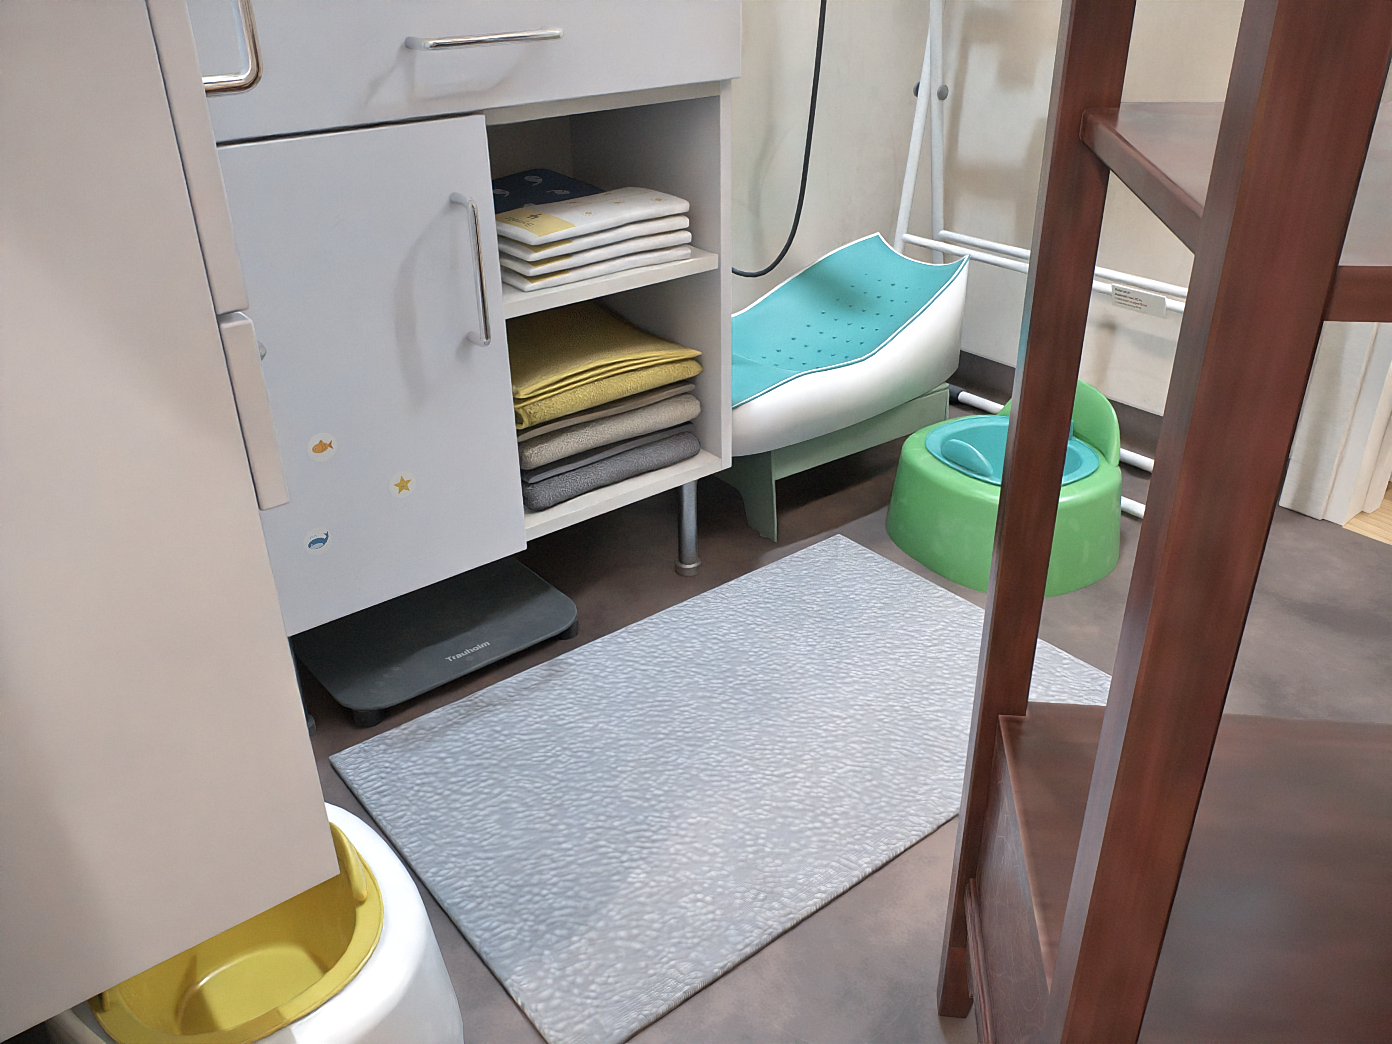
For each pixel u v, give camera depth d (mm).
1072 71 537
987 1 1730
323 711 1218
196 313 486
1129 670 376
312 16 885
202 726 559
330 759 1135
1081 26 527
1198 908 576
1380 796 646
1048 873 599
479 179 1023
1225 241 302
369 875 834
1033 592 672
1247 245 298
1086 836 424
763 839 1028
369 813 1076
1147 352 1699
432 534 1132
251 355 509
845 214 1788
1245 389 316
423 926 806
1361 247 317
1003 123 1774
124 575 507
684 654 1286
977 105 1801
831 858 1006
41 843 529
